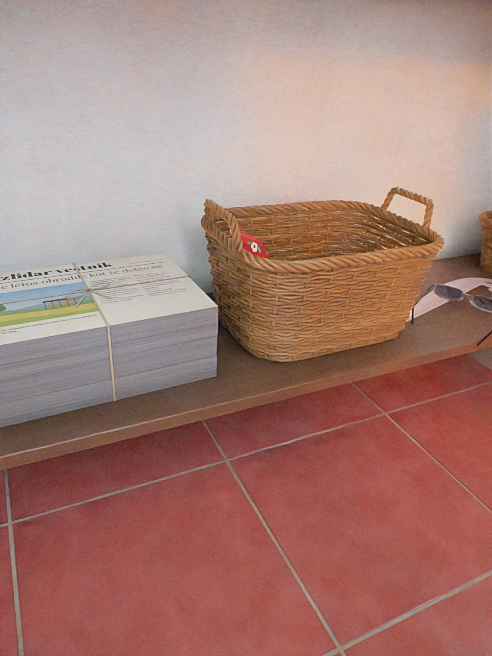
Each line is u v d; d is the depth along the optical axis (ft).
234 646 1.890
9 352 1.834
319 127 2.988
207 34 2.491
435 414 3.200
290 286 2.203
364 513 2.476
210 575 2.141
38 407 1.988
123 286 2.291
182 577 2.126
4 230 2.503
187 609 2.005
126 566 2.156
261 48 2.635
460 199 3.757
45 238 2.605
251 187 2.977
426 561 2.256
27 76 2.251
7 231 2.511
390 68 3.010
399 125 3.224
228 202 2.957
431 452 2.888
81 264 2.487
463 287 3.413
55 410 2.034
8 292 2.175
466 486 2.671
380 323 2.597
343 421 3.091
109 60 2.361
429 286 3.407
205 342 2.227
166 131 2.621
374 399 3.306
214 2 2.439
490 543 2.358
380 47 2.920
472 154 3.604
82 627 1.919
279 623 1.976
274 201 3.086
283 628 1.959
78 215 2.624
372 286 2.415
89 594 2.036
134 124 2.538
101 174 2.580
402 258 2.379
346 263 2.232
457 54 3.167
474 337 2.810
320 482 2.640
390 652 1.900
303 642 1.916
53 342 1.896
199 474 2.644
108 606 1.997
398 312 2.610
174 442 2.847
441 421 3.141
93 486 2.533
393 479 2.686
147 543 2.261
